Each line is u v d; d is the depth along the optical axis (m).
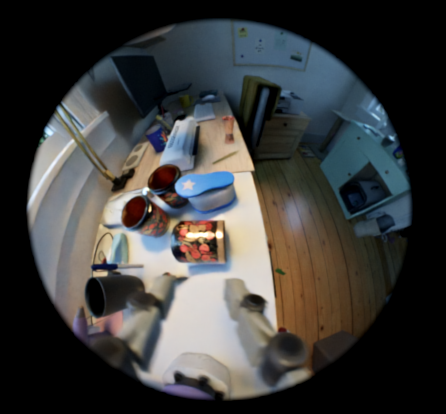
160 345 0.152
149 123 0.671
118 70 0.181
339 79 0.513
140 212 0.255
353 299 0.547
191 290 0.209
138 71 0.272
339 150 0.826
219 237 0.169
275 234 0.948
